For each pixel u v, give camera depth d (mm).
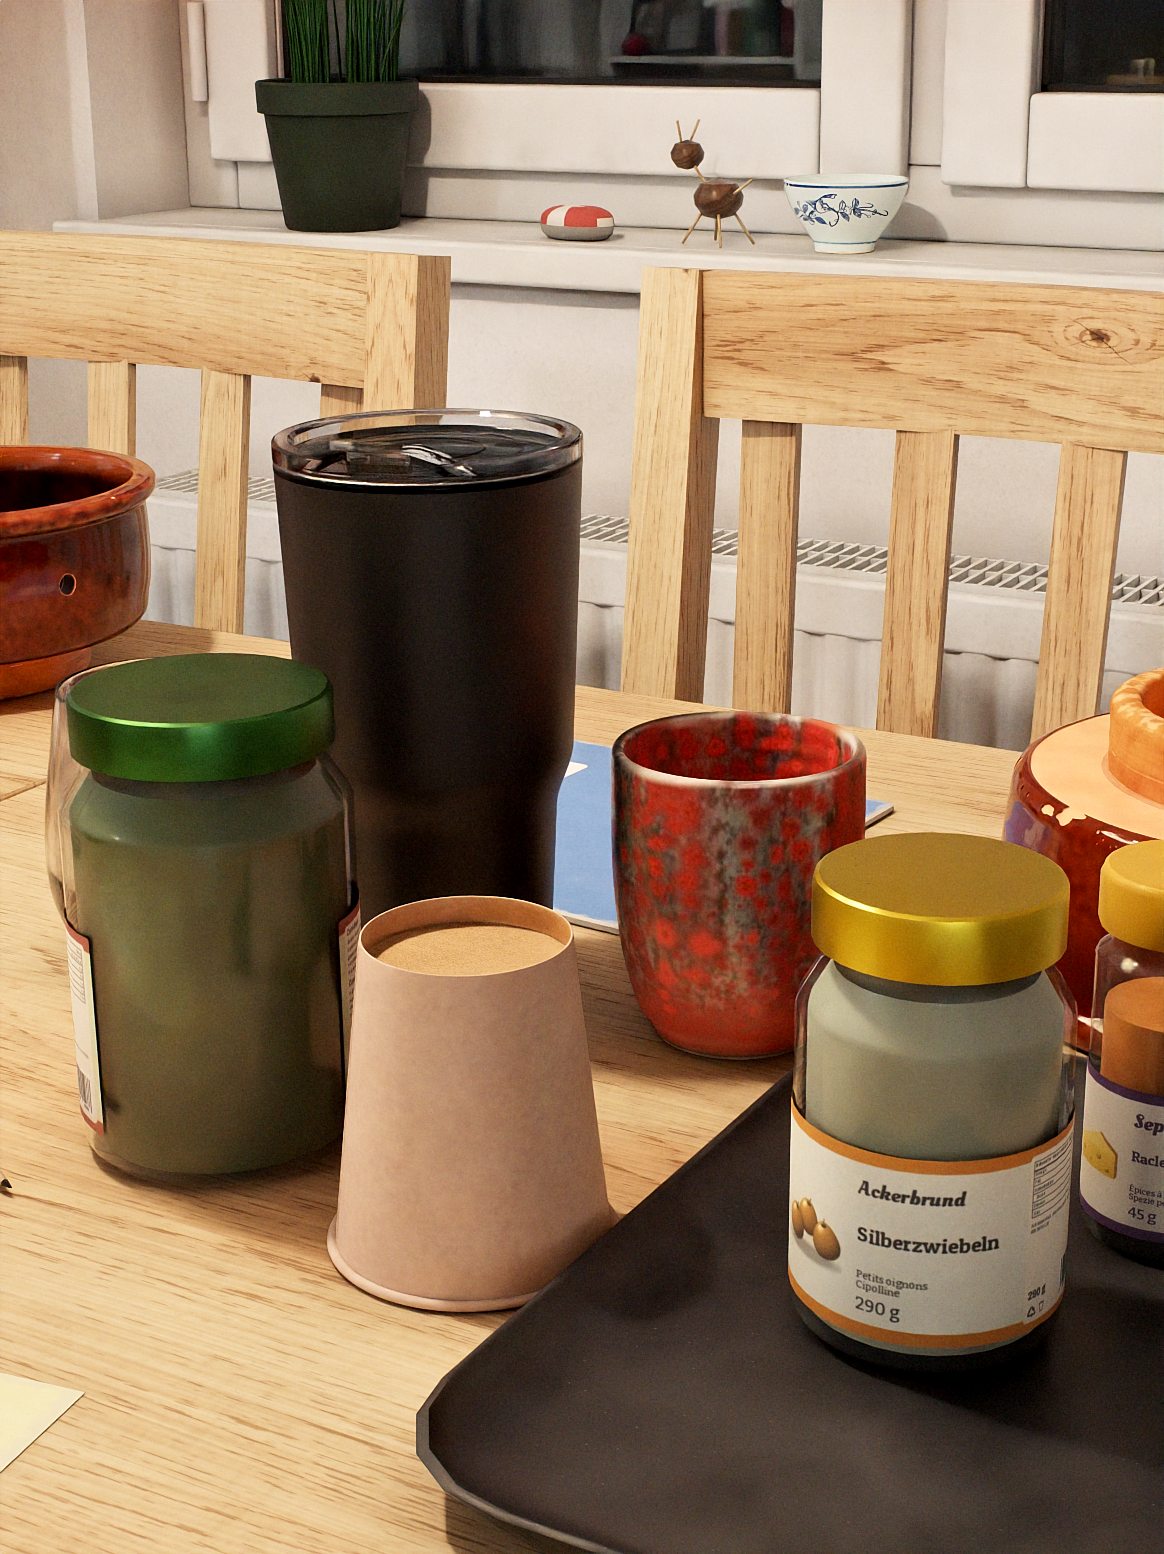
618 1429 564
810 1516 532
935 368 1237
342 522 731
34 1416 582
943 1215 566
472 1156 618
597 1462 552
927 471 1252
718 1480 545
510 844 776
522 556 739
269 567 1897
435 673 742
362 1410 583
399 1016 615
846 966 564
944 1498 538
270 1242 661
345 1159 644
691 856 736
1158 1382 581
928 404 1244
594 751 1063
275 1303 631
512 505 732
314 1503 548
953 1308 574
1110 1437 559
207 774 652
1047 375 1208
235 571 1483
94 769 662
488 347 1891
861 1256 577
